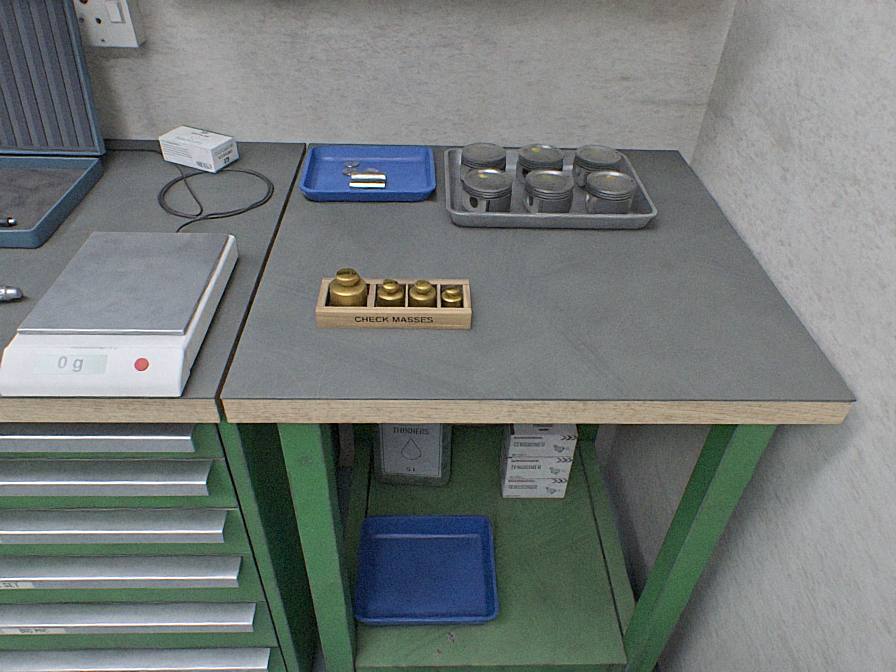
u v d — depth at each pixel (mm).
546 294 829
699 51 1088
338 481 1702
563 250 913
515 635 1218
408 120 1150
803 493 846
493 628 1227
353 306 761
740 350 754
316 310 748
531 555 1349
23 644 1062
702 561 965
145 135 1154
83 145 1037
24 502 827
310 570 952
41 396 662
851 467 752
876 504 710
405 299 771
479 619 1188
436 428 1350
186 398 669
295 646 1107
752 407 701
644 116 1156
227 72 1090
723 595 1069
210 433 755
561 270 873
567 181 967
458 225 957
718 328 785
